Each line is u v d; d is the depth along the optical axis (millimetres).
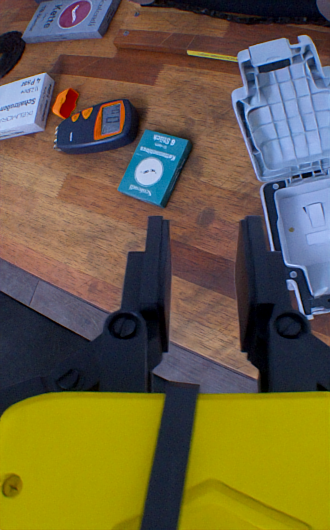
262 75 399
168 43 614
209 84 592
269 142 457
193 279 539
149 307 125
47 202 650
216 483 78
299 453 80
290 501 74
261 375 133
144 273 132
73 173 644
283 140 459
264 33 559
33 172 676
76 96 677
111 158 624
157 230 144
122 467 80
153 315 128
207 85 593
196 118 587
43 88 679
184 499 76
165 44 616
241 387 1303
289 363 111
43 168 669
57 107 659
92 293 587
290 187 449
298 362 111
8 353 1641
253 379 1295
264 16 563
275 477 77
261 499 74
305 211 465
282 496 75
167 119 604
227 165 555
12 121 681
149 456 82
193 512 73
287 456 80
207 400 90
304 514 72
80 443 84
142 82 636
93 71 680
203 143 575
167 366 1403
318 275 437
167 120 604
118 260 583
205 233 546
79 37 707
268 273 130
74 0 718
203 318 524
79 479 79
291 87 406
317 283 431
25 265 640
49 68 723
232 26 580
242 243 143
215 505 75
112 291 576
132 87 641
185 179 573
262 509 74
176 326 534
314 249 452
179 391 91
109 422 87
